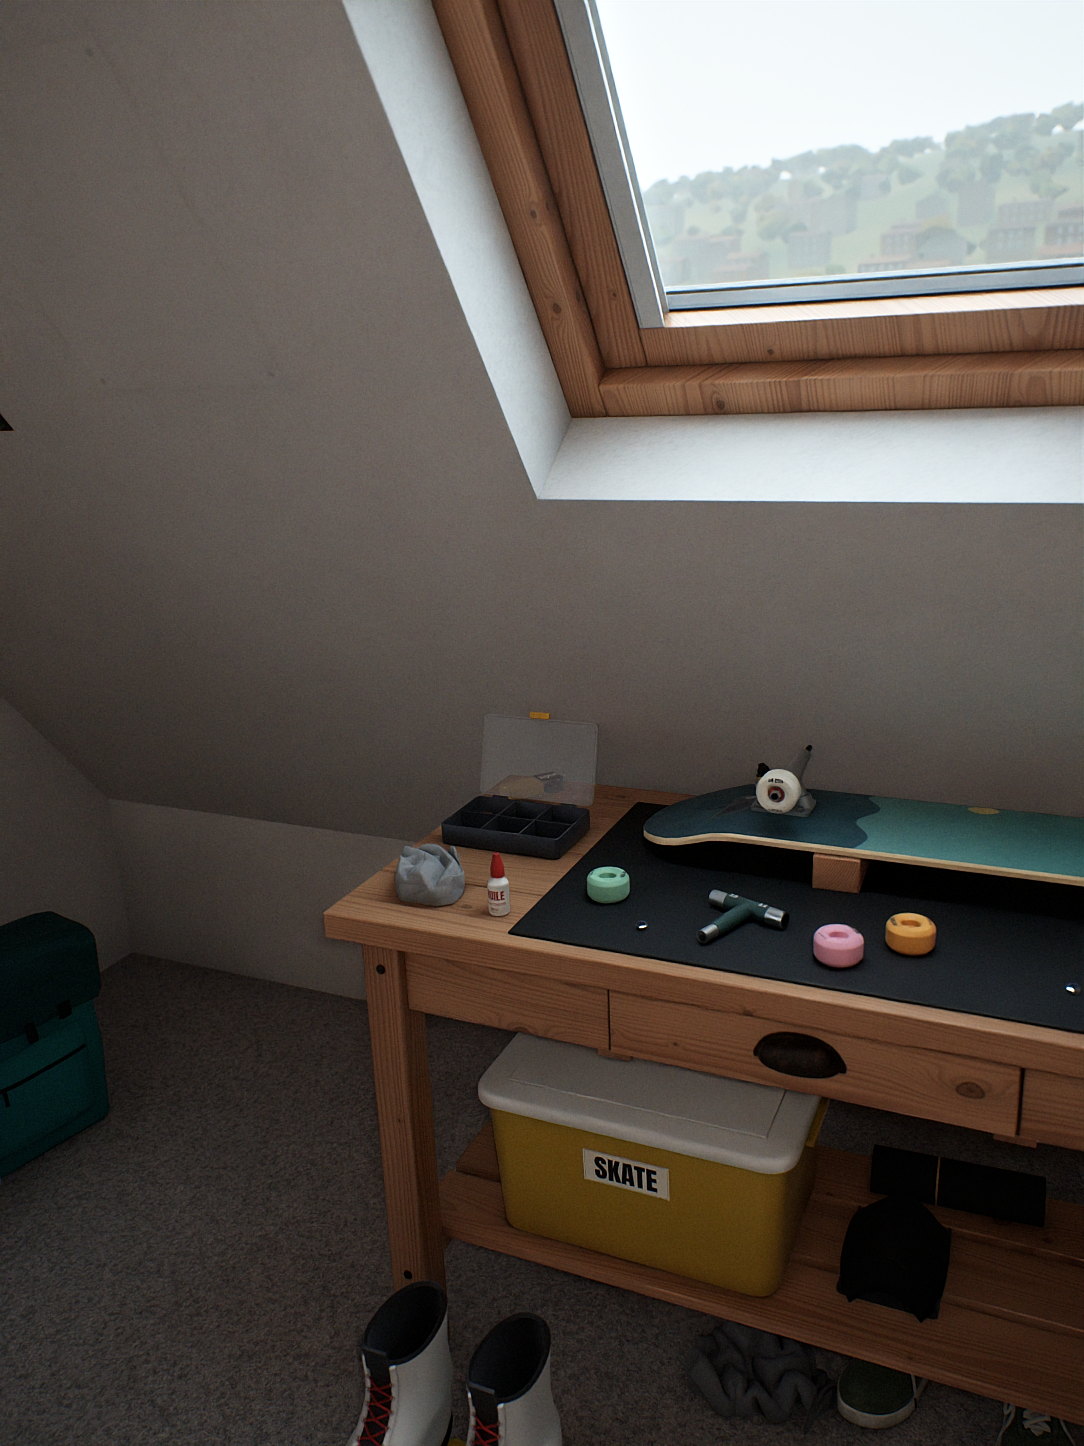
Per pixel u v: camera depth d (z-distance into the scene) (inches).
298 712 86.60
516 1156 64.64
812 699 66.37
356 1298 72.66
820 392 56.56
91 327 59.42
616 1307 71.08
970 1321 59.10
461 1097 91.99
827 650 62.48
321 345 55.56
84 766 108.09
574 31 47.47
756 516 56.02
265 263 52.51
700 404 59.39
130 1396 66.48
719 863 62.69
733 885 60.03
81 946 86.45
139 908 115.46
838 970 51.42
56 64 47.41
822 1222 66.15
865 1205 67.34
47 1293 74.22
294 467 63.57
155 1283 74.61
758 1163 57.51
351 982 106.75
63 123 49.67
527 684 74.09
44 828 106.20
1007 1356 57.00
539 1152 63.84
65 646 89.36
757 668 65.59
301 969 108.85
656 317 57.49
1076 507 49.89
